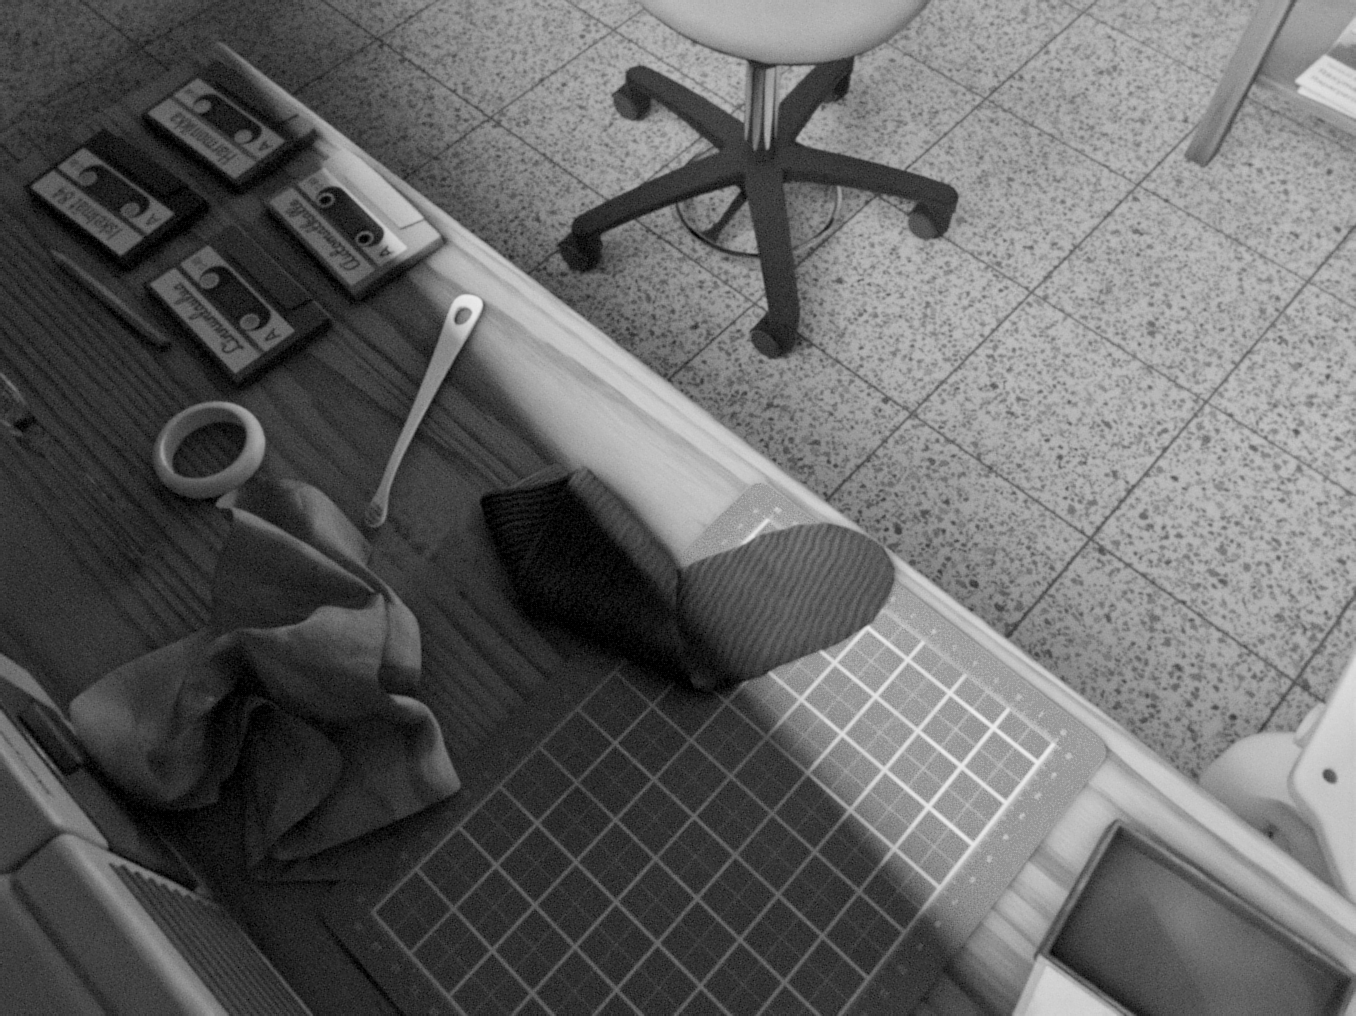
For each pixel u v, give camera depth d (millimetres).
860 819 516
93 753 477
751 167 1705
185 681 502
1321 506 1545
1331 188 1830
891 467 1585
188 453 621
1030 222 1804
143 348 657
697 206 1831
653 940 492
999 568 1506
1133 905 497
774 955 488
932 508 1552
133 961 359
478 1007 480
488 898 501
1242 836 513
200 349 656
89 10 2090
